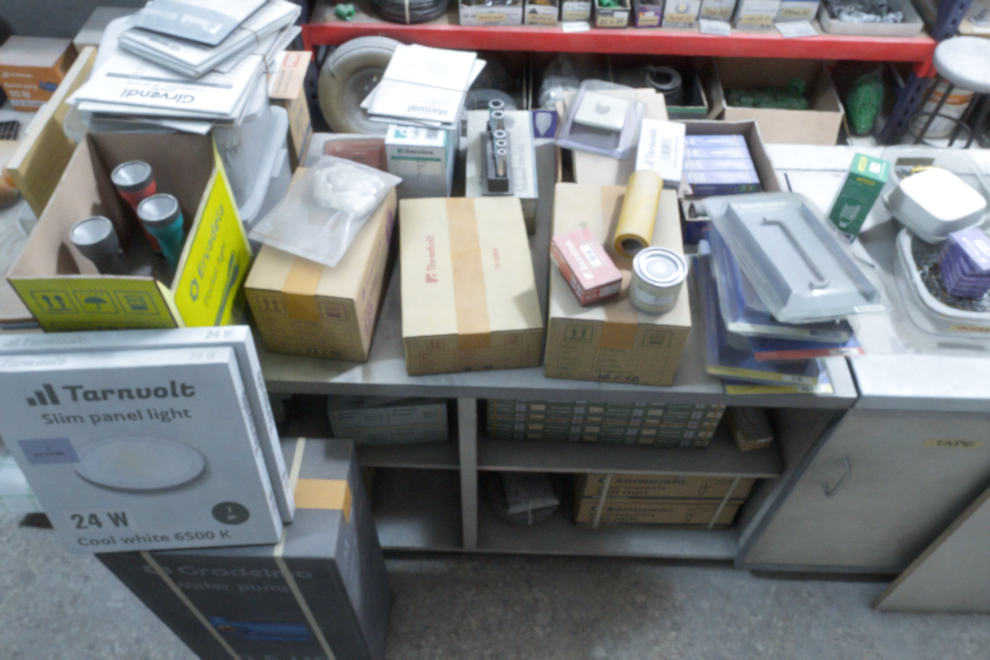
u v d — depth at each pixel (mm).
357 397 1412
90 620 1713
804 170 1501
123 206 1124
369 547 1415
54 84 2776
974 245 1227
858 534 1575
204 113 1004
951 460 1325
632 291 1067
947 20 2459
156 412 927
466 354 1148
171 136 1023
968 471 1354
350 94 2607
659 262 1052
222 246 1070
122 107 1004
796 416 1438
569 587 1778
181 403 921
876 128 2908
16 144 1577
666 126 1310
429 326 1113
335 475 1179
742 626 1728
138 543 1082
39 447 951
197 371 891
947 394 1166
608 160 1344
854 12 2562
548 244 1363
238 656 1510
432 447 1507
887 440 1277
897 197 1320
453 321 1120
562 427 1473
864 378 1182
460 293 1154
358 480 1277
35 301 885
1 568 1784
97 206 1046
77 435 942
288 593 1220
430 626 1717
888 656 1693
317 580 1171
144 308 897
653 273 1039
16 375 877
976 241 1232
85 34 2683
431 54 1388
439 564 1807
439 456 1495
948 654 1697
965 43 2453
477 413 1559
